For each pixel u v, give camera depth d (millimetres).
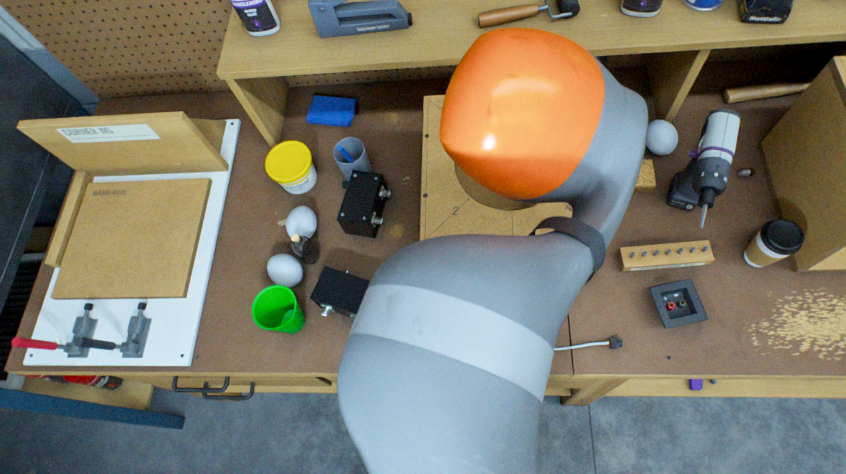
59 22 1108
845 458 1555
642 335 940
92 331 1051
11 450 1855
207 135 1154
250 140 1229
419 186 1123
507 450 279
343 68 943
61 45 1170
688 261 961
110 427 1849
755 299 944
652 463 1608
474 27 936
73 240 1134
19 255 1193
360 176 1065
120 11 1077
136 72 1246
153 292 1059
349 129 1209
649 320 950
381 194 1069
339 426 1761
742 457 1587
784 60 1151
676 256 967
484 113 343
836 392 1418
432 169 880
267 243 1108
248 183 1178
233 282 1079
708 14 888
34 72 1246
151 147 1098
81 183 1181
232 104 1282
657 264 965
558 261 332
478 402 278
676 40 872
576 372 927
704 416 1646
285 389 1594
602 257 360
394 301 309
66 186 1830
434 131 912
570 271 334
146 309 1062
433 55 920
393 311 305
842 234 824
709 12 889
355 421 302
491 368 286
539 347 309
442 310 294
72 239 1136
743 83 1138
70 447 1836
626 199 372
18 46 1208
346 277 971
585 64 360
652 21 895
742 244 989
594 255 349
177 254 1090
